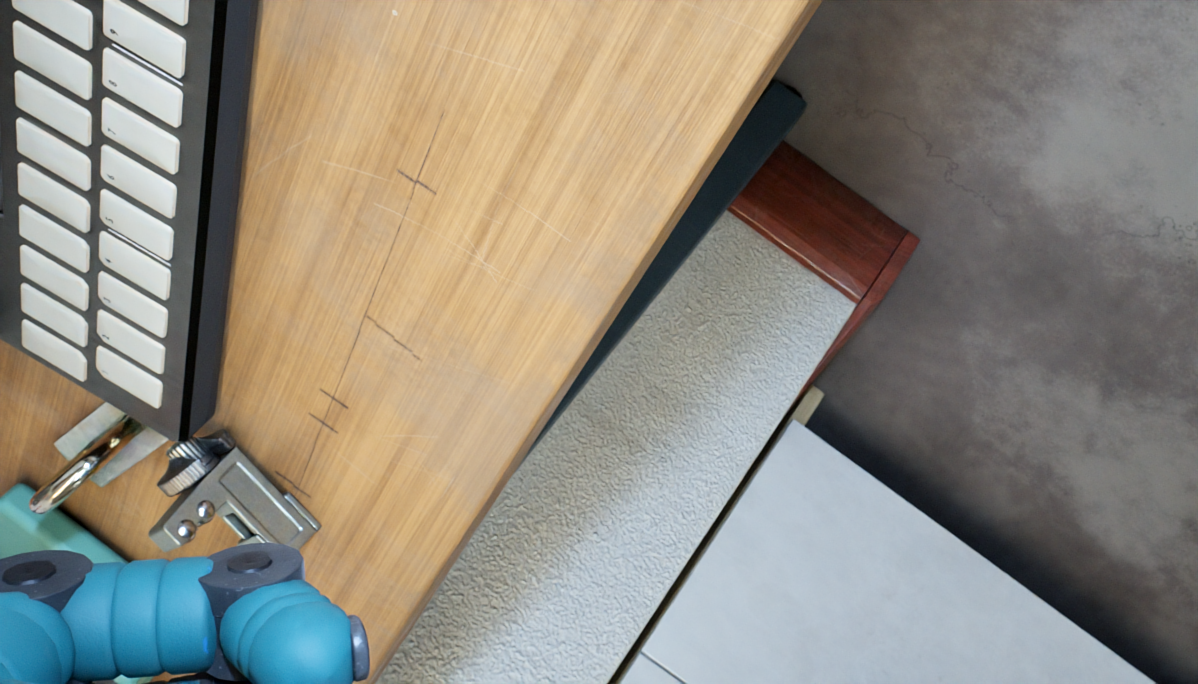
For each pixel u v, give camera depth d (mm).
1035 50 1503
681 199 490
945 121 1590
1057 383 1725
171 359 611
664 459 1426
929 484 1895
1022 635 1778
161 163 543
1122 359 1670
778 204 1632
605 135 484
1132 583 1851
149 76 520
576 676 1282
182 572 248
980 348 1741
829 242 1631
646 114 473
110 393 642
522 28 473
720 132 466
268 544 258
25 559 252
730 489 1439
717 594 1650
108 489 731
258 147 553
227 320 619
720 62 450
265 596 244
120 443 675
